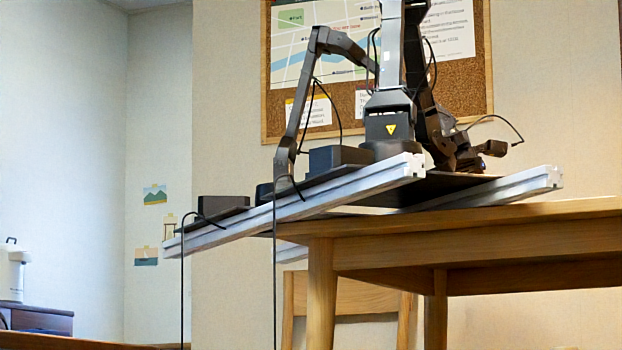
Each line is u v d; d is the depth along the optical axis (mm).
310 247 2984
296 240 3019
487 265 3485
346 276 3089
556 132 4129
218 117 4608
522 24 4221
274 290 2695
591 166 4071
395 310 4201
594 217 2753
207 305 4524
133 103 7670
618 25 4097
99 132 7437
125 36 7732
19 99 6844
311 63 3320
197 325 4529
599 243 2741
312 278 2967
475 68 4252
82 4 7387
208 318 4516
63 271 7053
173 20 7641
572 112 4118
